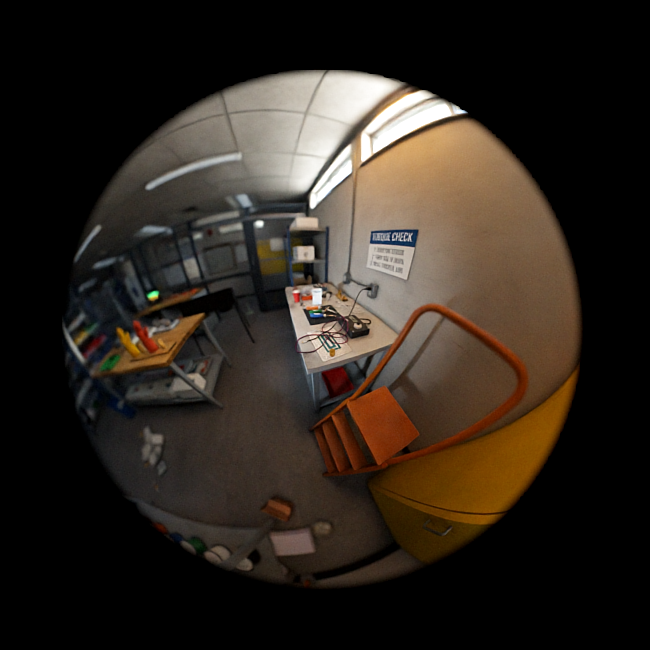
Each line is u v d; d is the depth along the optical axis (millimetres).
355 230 934
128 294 975
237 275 3384
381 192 537
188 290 1879
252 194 1464
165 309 1500
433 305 255
